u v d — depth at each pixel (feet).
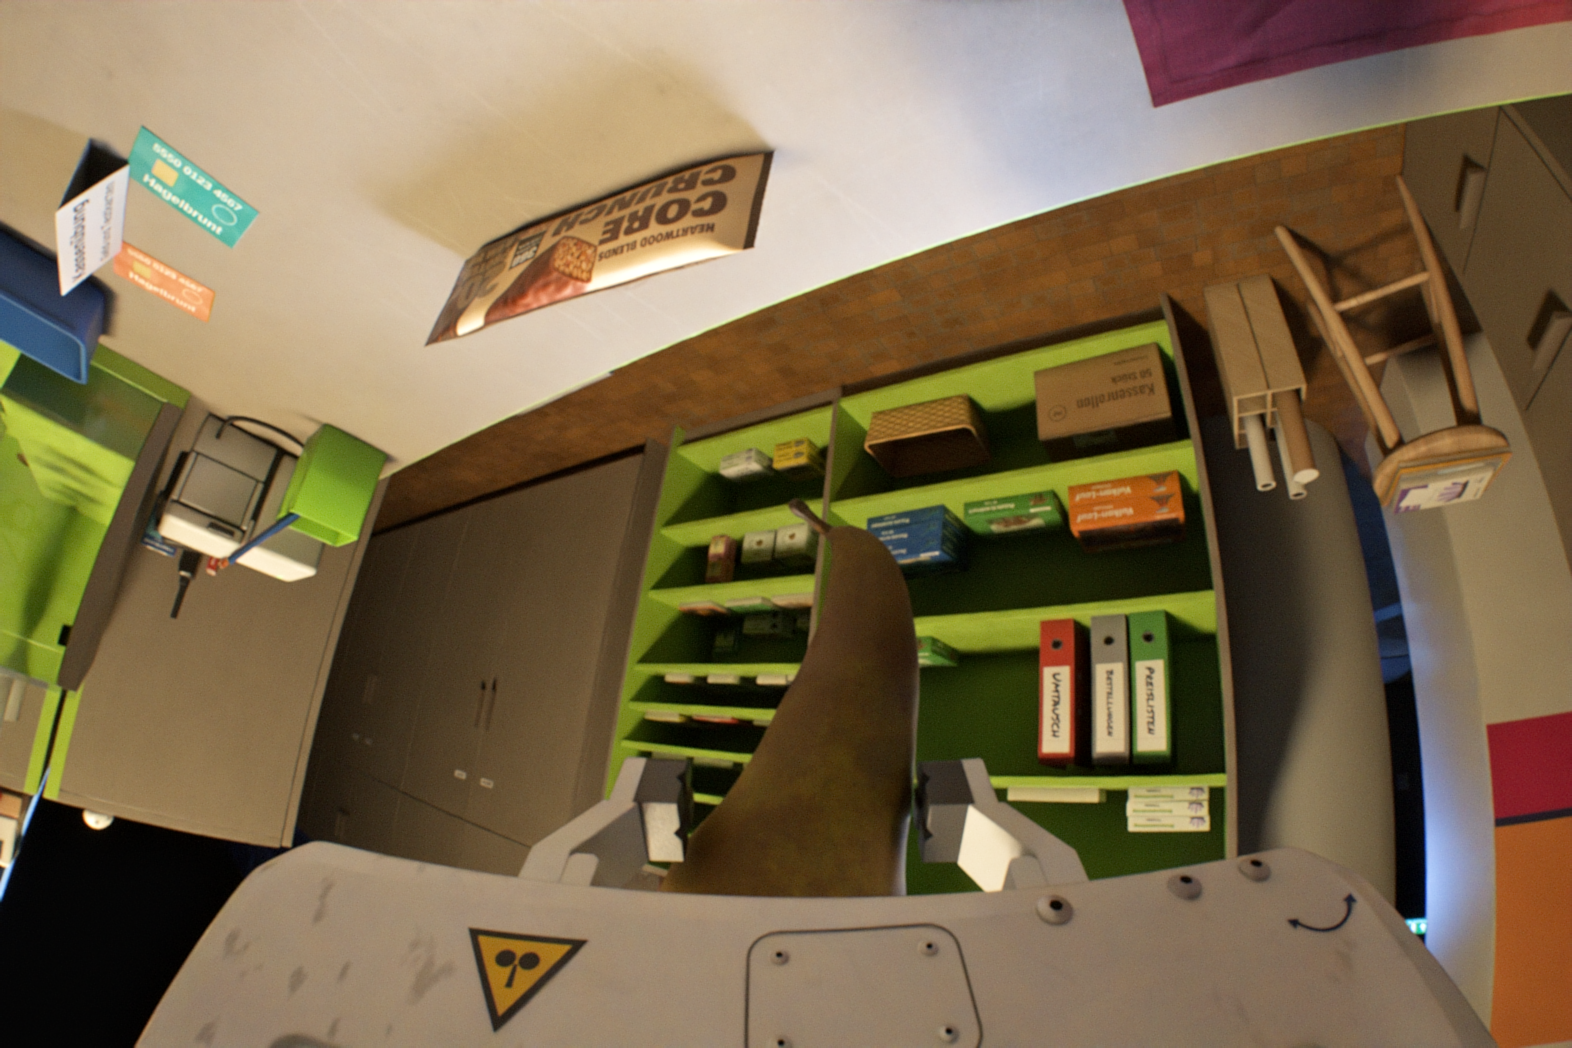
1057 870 0.341
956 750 5.635
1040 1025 0.226
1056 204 0.833
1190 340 5.258
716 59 0.695
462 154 0.841
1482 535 3.729
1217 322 4.474
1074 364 5.320
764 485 8.360
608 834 0.391
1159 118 0.672
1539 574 3.327
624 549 7.572
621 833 0.402
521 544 8.913
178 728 2.656
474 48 0.677
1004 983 0.249
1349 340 3.429
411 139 0.810
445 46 0.671
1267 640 5.138
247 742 2.971
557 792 6.530
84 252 0.855
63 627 1.214
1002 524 5.524
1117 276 4.757
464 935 0.267
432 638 9.540
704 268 1.048
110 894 16.310
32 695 2.014
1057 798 4.330
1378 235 3.686
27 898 12.400
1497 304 2.371
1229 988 0.224
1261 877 0.280
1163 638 4.013
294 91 0.709
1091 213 4.245
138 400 1.468
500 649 8.231
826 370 6.505
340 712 10.931
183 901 19.189
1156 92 0.638
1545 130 1.554
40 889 13.485
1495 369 3.971
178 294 1.146
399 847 7.998
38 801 21.013
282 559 1.882
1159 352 5.031
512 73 0.715
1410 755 16.960
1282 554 5.365
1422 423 4.312
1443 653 4.175
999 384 5.812
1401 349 3.689
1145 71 0.616
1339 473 5.826
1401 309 4.244
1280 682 4.939
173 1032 0.173
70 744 2.141
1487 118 1.906
